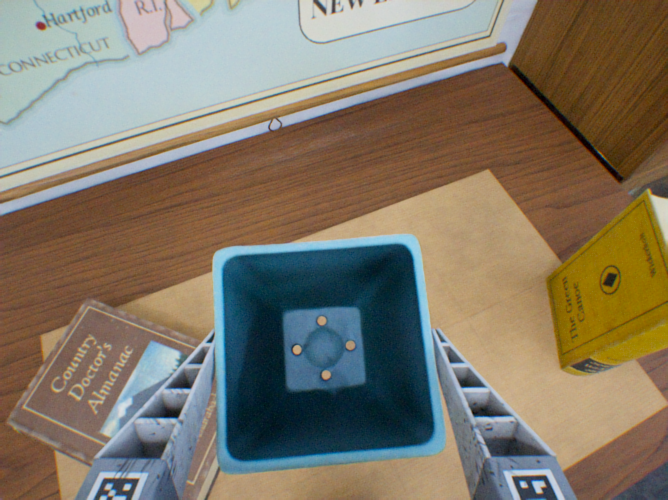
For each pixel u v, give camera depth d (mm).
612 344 392
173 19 435
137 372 420
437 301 519
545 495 104
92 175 590
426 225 574
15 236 555
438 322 505
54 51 410
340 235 562
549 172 631
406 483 420
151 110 515
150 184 602
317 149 642
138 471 110
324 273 211
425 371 164
